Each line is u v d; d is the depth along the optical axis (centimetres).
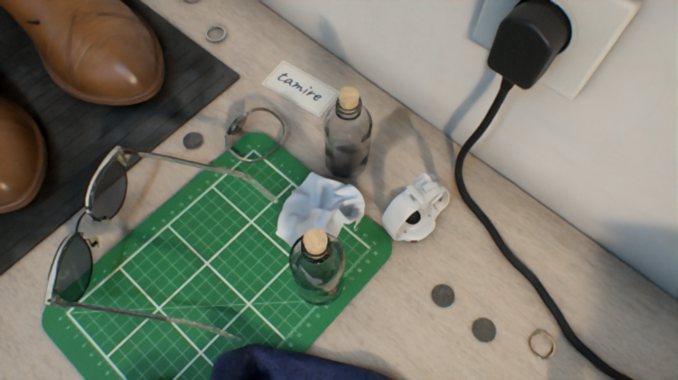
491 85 39.3
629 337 39.9
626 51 29.5
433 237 43.4
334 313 40.3
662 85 29.4
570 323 40.4
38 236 42.9
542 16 29.1
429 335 39.9
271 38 53.0
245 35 53.1
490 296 41.3
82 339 39.3
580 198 41.1
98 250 42.8
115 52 45.7
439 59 41.4
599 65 31.4
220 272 41.7
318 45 52.6
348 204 42.9
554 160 40.2
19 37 52.3
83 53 46.1
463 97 42.6
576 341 39.1
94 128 47.6
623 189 37.2
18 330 39.9
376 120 48.6
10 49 51.6
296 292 41.0
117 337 39.4
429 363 39.0
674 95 29.3
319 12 48.9
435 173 46.1
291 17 53.2
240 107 49.2
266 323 39.9
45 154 45.1
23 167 42.4
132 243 42.7
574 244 43.2
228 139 47.6
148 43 48.5
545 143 39.5
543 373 38.7
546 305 40.6
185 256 42.3
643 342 39.8
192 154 46.9
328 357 39.1
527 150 41.6
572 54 31.1
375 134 47.9
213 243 42.8
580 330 40.1
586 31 29.4
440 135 47.9
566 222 44.1
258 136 47.4
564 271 42.2
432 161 46.7
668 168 33.1
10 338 39.6
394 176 46.0
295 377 37.1
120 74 45.6
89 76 46.2
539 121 38.3
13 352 39.2
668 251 38.4
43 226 43.3
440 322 40.3
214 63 51.0
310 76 50.8
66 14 46.9
